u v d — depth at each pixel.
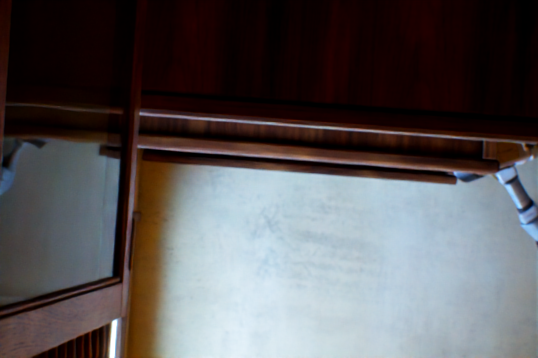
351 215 4.867
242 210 4.900
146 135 3.363
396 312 4.847
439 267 4.838
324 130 3.351
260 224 4.894
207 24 1.953
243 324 4.892
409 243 4.848
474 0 1.922
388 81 1.930
